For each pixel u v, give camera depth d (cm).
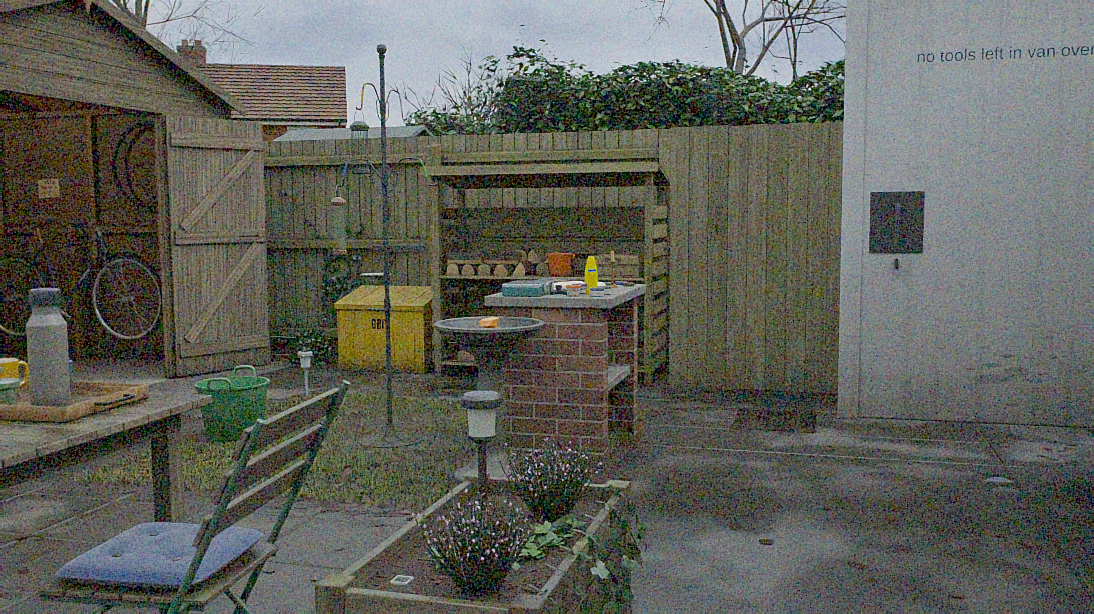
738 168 603.9
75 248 799.9
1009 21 272.0
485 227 745.1
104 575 186.1
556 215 728.7
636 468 449.8
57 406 213.2
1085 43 267.7
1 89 551.6
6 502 403.3
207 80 719.1
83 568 187.6
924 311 285.0
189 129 699.4
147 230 784.6
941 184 280.6
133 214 792.2
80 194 804.6
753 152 600.5
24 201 820.8
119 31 642.1
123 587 188.4
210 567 189.5
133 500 404.9
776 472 441.3
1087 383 275.6
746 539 351.3
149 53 670.9
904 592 301.5
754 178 601.8
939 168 280.3
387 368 504.9
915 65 279.4
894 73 281.0
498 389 420.2
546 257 689.2
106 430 204.9
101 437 203.6
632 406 515.1
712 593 301.8
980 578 312.6
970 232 279.8
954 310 282.8
